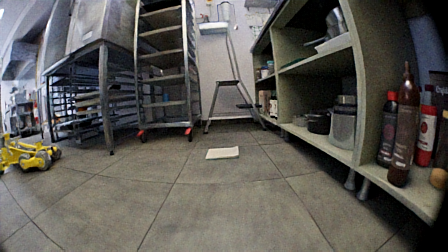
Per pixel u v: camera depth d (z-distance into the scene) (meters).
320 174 0.504
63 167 0.656
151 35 1.135
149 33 1.099
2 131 0.372
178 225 0.351
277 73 0.984
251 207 0.406
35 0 0.717
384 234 0.113
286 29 0.920
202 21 1.675
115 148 1.094
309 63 0.594
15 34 0.920
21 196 0.255
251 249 0.253
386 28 0.203
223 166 0.723
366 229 0.168
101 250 0.217
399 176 0.135
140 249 0.253
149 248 0.260
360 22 0.226
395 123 0.194
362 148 0.284
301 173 0.550
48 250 0.129
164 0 1.038
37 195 0.322
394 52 0.214
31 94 2.140
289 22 0.841
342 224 0.230
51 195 0.364
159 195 0.498
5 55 1.066
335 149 0.451
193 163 0.783
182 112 1.807
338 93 0.953
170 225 0.349
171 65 1.558
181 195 0.500
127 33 1.049
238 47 1.698
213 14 1.648
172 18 1.220
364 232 0.165
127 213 0.382
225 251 0.257
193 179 0.615
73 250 0.178
